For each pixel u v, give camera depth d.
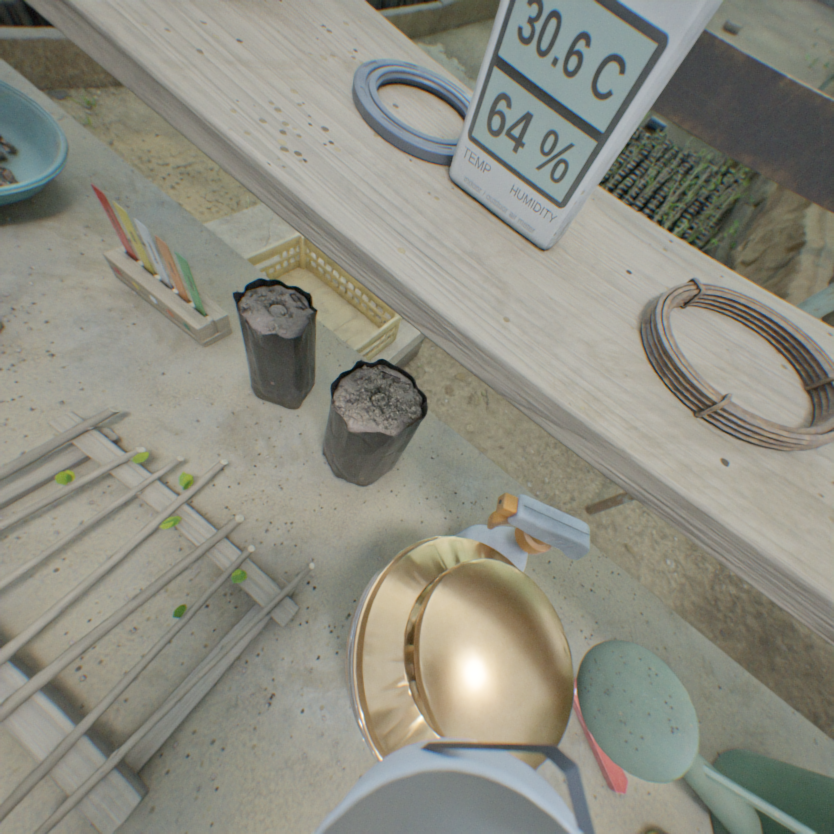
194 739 0.383
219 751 0.384
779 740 0.539
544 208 0.203
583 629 0.529
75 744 0.341
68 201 0.630
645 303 0.221
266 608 0.403
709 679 0.548
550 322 0.191
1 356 0.498
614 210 0.263
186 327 0.555
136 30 0.201
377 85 0.240
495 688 0.228
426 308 0.179
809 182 0.227
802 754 0.539
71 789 0.332
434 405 1.624
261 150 0.189
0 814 0.315
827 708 1.475
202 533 0.426
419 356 1.738
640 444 0.167
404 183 0.212
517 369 0.170
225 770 0.380
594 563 0.581
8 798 0.319
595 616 0.542
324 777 0.394
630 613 0.559
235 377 0.562
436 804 0.070
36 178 0.546
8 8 1.734
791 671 1.503
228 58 0.214
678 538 1.645
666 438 0.173
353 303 1.276
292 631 0.436
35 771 0.326
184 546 0.447
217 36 0.220
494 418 1.682
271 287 0.453
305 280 1.282
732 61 0.217
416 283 0.177
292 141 0.199
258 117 0.200
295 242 1.205
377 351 1.202
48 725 0.343
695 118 0.234
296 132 0.204
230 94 0.201
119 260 0.555
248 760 0.386
